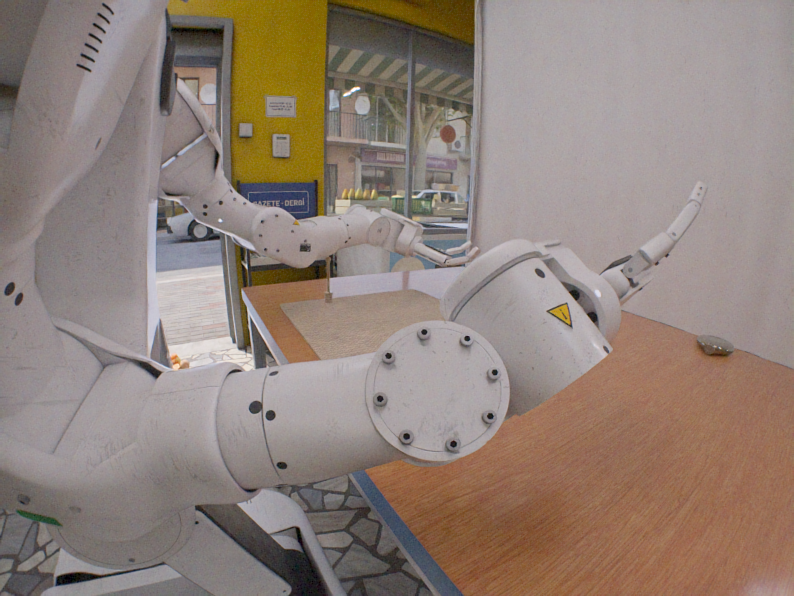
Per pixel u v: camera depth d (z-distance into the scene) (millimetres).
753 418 373
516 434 385
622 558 220
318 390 189
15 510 156
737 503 246
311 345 606
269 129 2085
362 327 697
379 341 631
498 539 251
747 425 361
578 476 314
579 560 224
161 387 197
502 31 1017
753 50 452
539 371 195
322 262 2242
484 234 1301
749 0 415
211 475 175
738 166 555
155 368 247
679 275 726
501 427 398
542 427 396
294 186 2269
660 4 580
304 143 2224
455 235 1930
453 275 1215
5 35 70
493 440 376
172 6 1532
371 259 1853
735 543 207
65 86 85
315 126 2221
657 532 237
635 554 221
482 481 316
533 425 400
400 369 191
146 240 283
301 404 186
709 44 526
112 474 162
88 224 246
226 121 1904
